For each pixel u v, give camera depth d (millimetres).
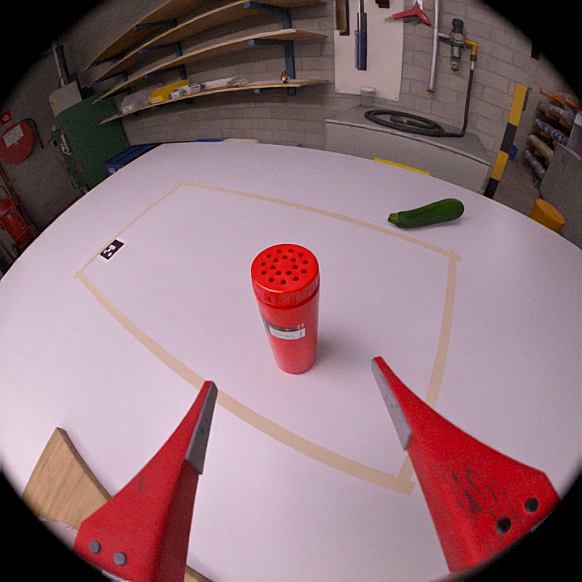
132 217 571
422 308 342
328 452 233
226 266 421
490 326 308
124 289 405
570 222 1391
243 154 757
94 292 407
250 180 620
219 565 142
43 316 374
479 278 369
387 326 329
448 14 407
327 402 271
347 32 684
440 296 352
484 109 653
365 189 559
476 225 465
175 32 726
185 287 397
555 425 181
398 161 724
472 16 352
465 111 673
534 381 236
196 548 155
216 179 646
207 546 158
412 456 60
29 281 461
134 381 292
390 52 682
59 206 2650
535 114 2212
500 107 597
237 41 674
